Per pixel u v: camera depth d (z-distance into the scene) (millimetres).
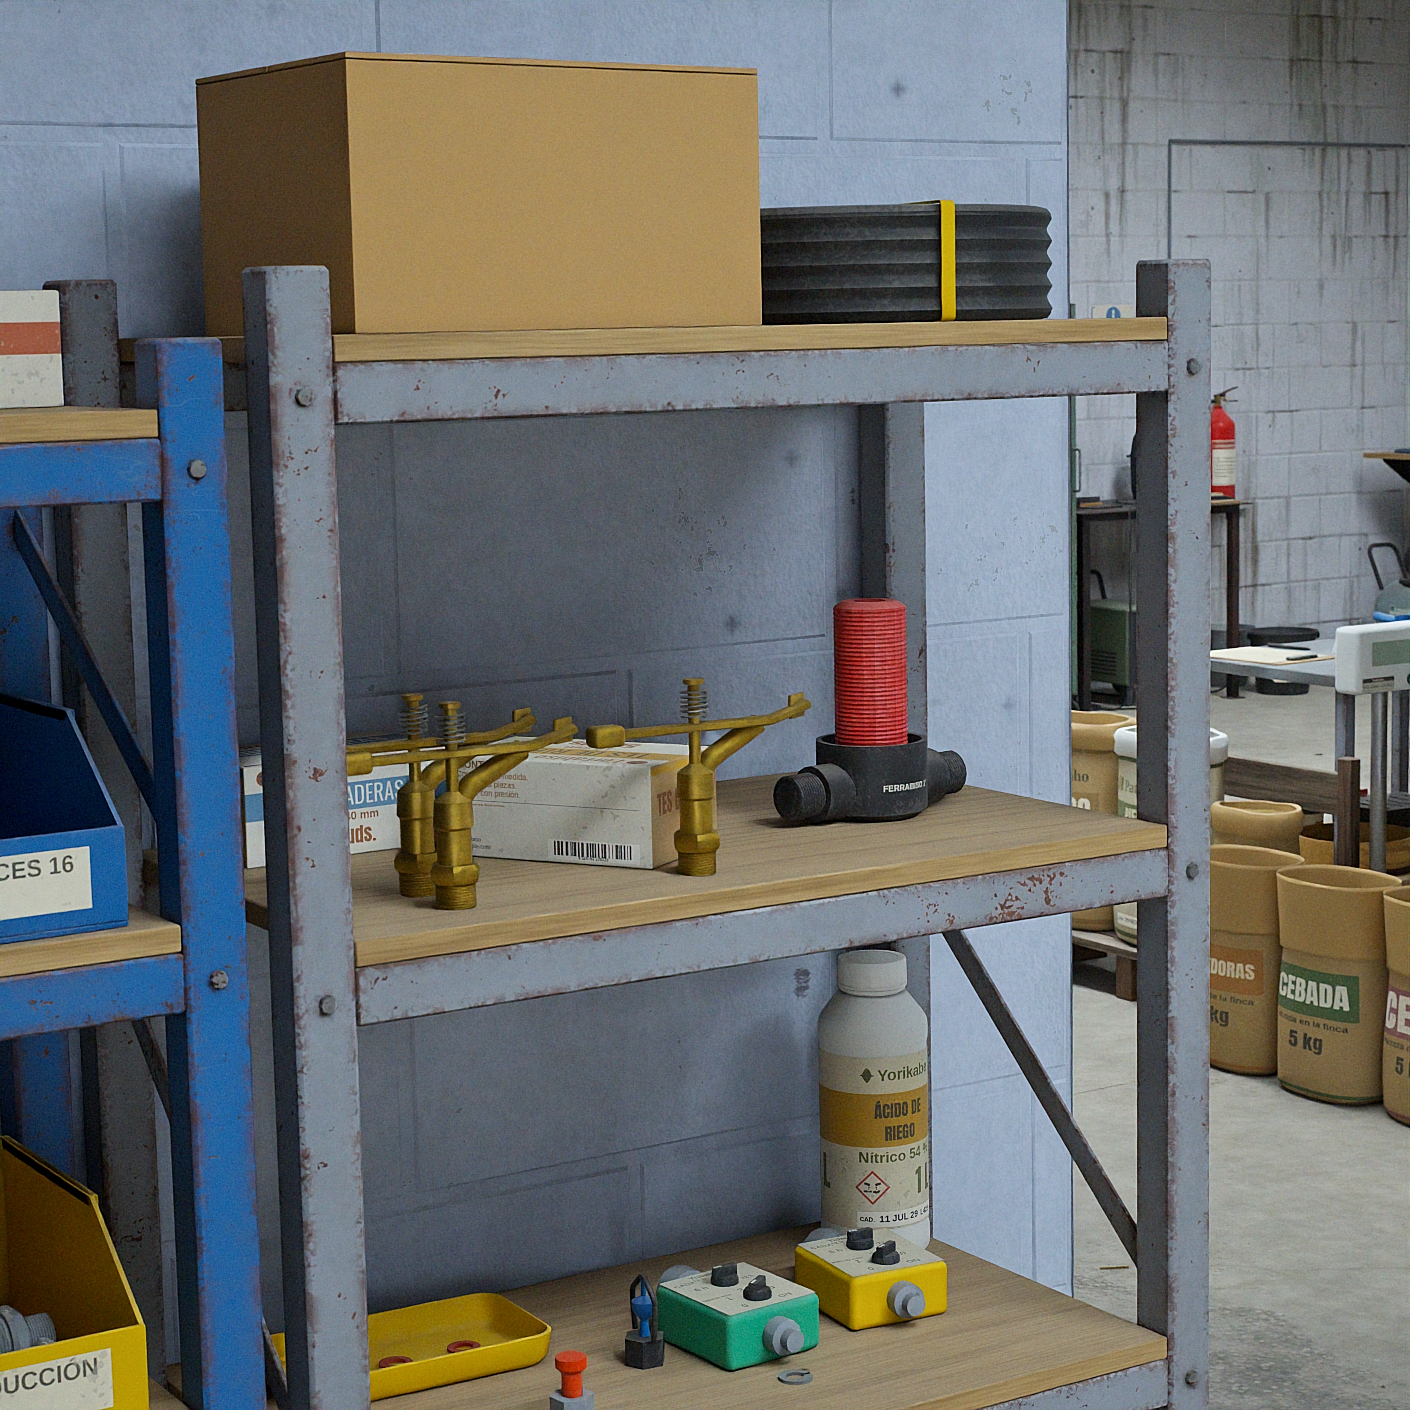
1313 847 7102
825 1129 2303
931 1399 1997
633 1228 2318
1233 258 13083
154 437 1646
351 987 1723
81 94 1981
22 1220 1878
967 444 2417
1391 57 13482
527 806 1967
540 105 1827
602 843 1944
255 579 1701
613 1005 2284
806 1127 2400
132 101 2001
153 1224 2037
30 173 1968
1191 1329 2119
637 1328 2090
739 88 1914
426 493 2153
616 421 2234
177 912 1690
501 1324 2145
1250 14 12993
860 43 2320
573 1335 2138
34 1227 1859
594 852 1948
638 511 2253
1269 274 13209
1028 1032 2517
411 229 1782
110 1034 2006
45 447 1611
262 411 1671
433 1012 1755
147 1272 2038
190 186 2030
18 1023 1636
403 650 2156
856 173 2330
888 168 2346
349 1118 1731
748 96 1919
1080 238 12603
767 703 2335
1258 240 13153
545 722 2225
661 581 2270
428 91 1779
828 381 1865
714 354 1818
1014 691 2471
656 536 2264
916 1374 2045
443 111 1787
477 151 1803
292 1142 1727
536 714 2220
